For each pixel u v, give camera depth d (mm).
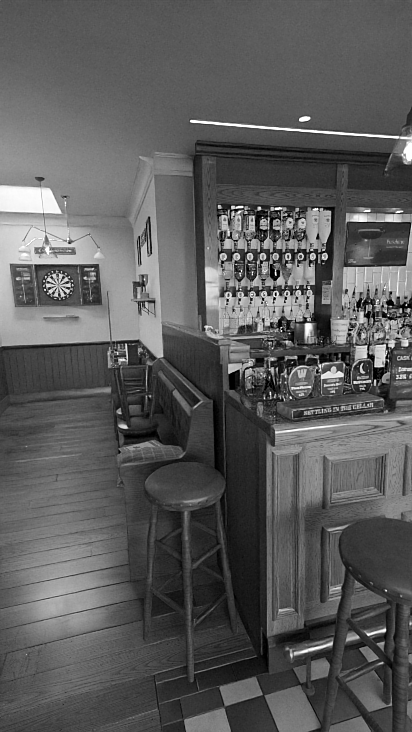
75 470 3456
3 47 1953
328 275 3698
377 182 3582
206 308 3370
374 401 1486
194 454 2031
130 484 1971
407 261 4165
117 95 2397
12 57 2029
